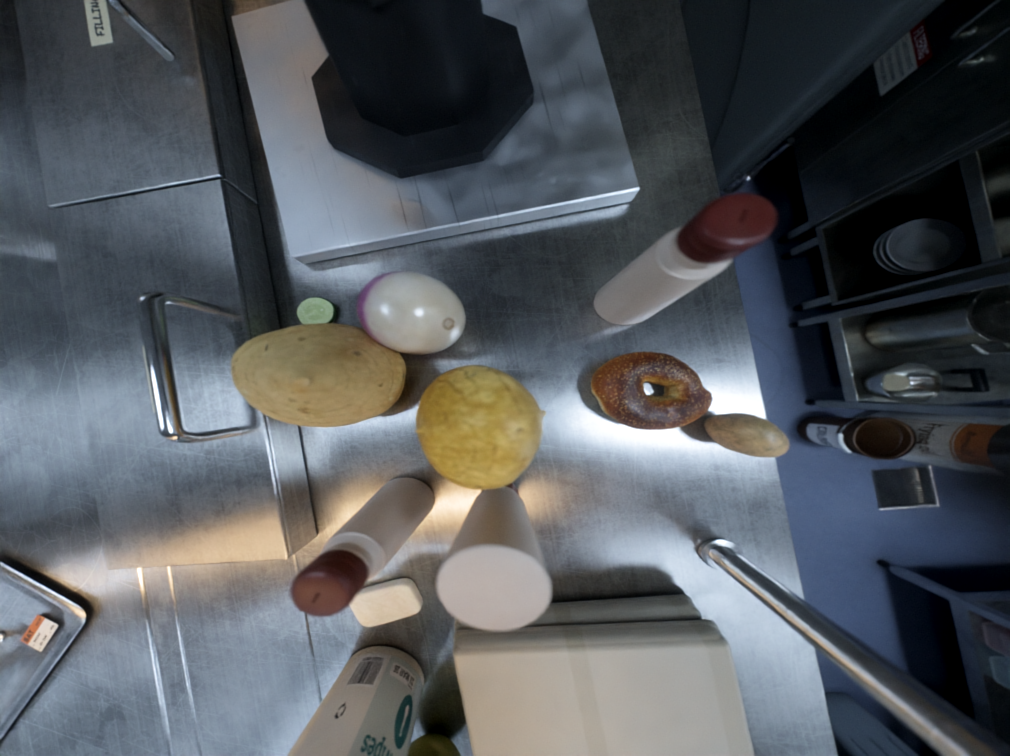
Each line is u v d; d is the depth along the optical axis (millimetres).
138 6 215
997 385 831
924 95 628
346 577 125
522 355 224
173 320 212
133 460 214
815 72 489
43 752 259
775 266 1042
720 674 173
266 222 242
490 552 115
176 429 168
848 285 869
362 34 149
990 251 596
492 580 115
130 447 214
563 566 221
